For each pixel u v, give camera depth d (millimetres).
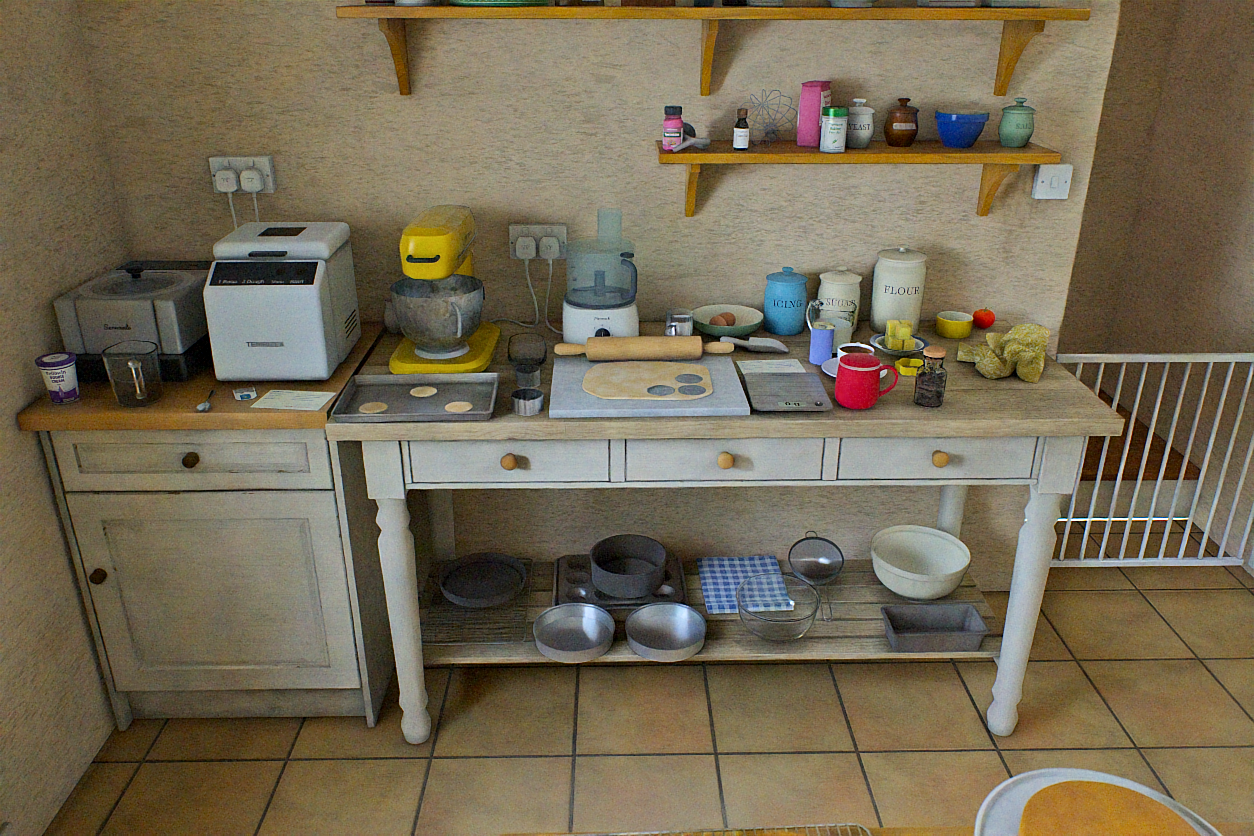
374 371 2283
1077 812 1047
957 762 2356
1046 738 2433
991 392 2175
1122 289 3900
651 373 2212
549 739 2424
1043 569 2235
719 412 2046
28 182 2111
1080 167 2512
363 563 2358
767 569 2756
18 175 2075
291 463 2157
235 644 2347
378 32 2345
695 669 2676
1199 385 3391
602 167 2485
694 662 2704
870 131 2321
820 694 2582
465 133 2444
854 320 2534
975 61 2402
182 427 2067
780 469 2120
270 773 2315
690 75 2400
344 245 2358
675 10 2119
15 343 2061
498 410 2073
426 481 2113
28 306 2108
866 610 2586
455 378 2213
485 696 2570
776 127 2399
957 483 2144
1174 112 3532
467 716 2500
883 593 2660
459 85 2398
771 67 2397
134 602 2293
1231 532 3221
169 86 2383
